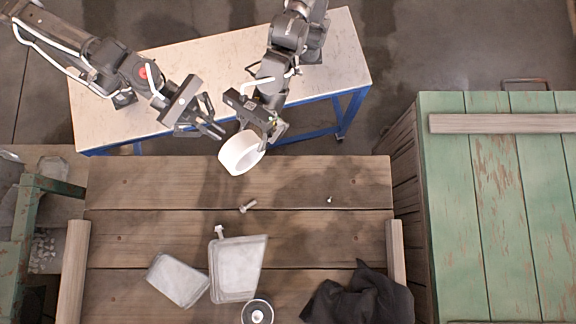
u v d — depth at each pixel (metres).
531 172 1.115
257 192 1.091
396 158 1.410
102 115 1.203
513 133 1.139
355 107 1.428
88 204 1.086
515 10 2.084
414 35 2.051
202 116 0.842
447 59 2.017
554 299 1.032
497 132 1.129
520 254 1.060
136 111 1.205
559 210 1.088
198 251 1.053
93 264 1.047
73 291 0.980
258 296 0.965
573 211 1.087
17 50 2.044
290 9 0.728
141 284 1.034
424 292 1.127
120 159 1.116
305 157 1.115
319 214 1.075
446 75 1.995
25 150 1.522
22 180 1.083
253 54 1.250
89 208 1.084
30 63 2.025
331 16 1.281
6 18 0.805
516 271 1.050
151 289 1.031
